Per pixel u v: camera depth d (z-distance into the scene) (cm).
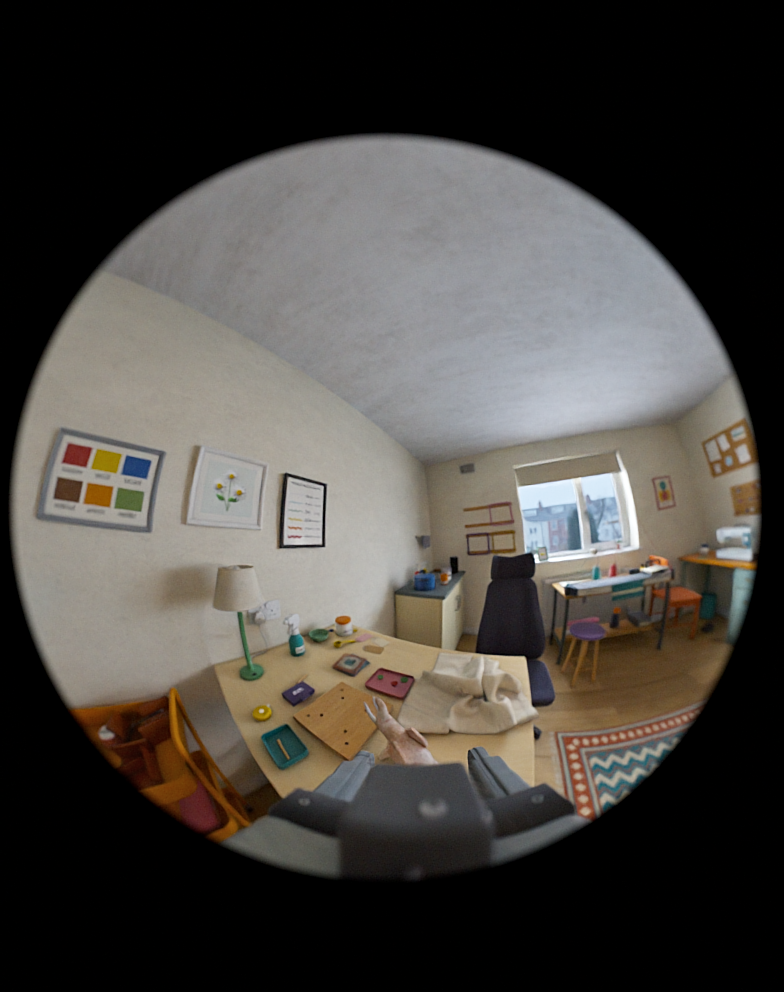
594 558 119.2
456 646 153.7
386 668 50.4
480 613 185.2
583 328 37.6
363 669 49.8
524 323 50.6
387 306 54.1
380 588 129.7
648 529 79.2
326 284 40.7
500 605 95.0
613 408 81.1
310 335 65.3
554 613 123.4
